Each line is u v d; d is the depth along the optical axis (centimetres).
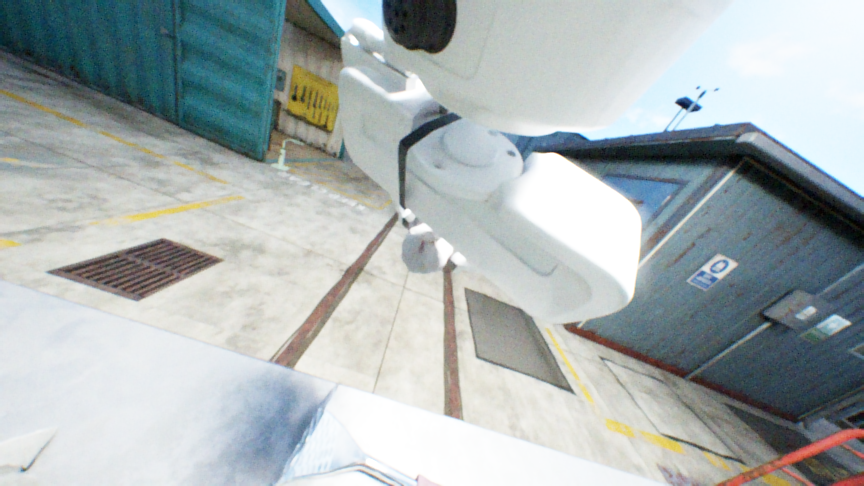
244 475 19.9
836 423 368.6
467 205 10.4
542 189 7.9
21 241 92.9
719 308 223.1
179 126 275.9
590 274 6.7
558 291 9.2
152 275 104.0
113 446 18.3
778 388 268.7
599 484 33.1
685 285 213.7
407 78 9.7
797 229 187.5
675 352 250.0
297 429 24.1
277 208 204.6
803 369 254.3
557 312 9.8
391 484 23.5
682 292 216.2
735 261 201.5
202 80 250.2
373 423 27.5
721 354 243.2
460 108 5.9
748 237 191.1
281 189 243.2
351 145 14.6
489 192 8.5
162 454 19.0
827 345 238.5
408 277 198.0
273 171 278.6
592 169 312.5
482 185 8.5
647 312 228.4
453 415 106.9
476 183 8.5
